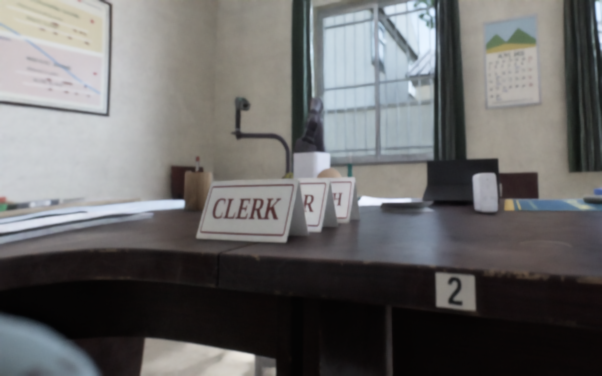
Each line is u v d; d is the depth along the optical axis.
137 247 0.518
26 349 0.150
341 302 0.684
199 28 4.180
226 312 1.112
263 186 0.567
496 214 0.824
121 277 0.518
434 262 0.374
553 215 0.781
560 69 3.013
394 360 0.912
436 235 0.543
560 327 0.784
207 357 2.115
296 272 0.416
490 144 3.172
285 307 0.631
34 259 0.571
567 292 0.316
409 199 1.392
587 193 2.878
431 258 0.392
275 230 0.528
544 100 3.041
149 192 3.519
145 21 3.553
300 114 3.717
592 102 2.832
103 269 0.531
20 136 2.792
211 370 1.968
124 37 3.361
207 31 4.292
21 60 2.817
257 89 4.149
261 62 4.155
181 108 3.905
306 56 3.766
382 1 3.757
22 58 2.822
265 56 4.140
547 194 2.983
